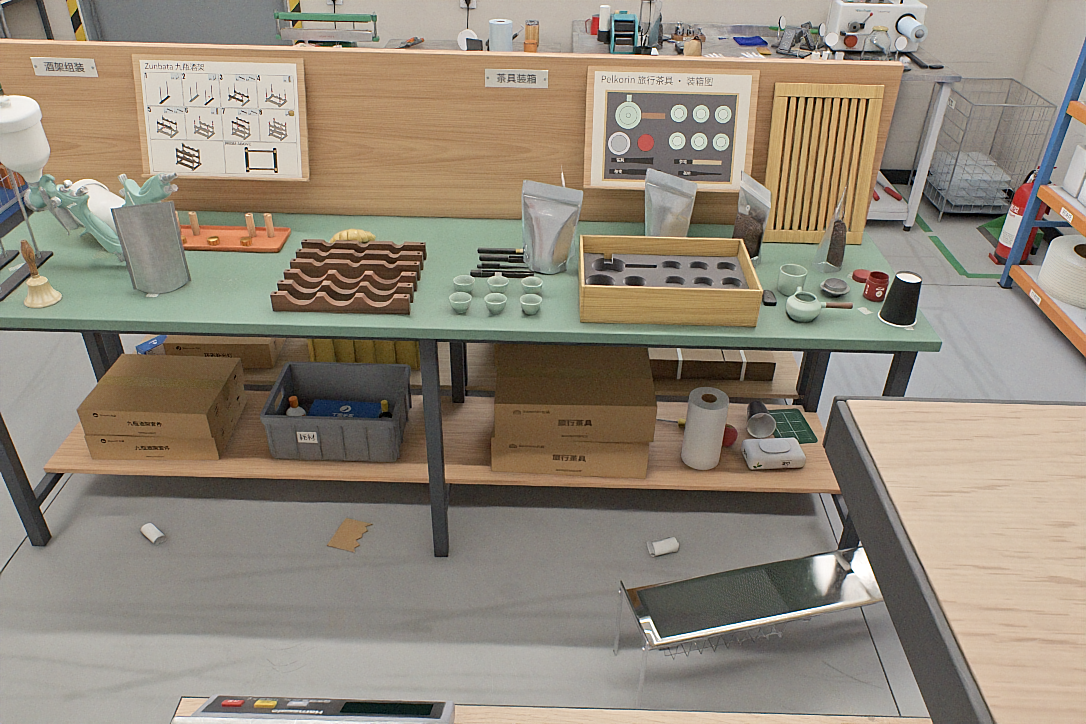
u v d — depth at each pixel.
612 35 4.070
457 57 2.291
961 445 0.241
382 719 1.028
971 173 4.425
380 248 2.294
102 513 2.617
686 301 2.018
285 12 4.298
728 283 2.165
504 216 2.541
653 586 2.110
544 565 2.477
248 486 2.732
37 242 2.354
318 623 2.289
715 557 2.517
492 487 2.751
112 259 2.279
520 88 2.333
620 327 2.040
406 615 2.317
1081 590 0.197
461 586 2.405
